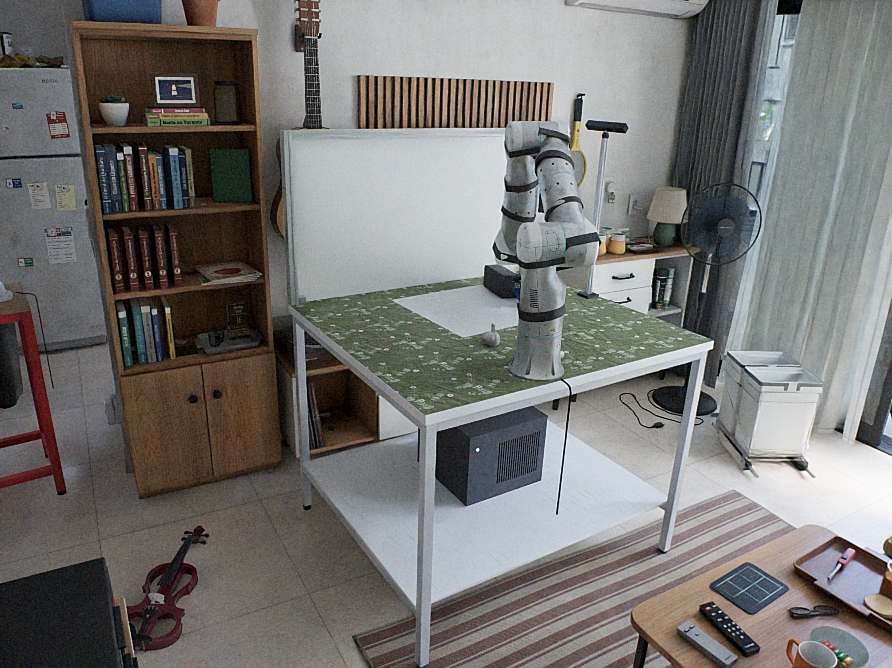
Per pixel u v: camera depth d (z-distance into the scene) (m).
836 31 2.983
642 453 3.191
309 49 2.561
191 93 2.371
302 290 2.421
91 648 1.021
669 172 3.894
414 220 2.575
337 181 2.359
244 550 2.442
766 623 1.609
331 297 2.492
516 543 2.180
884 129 2.879
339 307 2.389
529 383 1.829
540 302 1.786
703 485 2.942
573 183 1.842
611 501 2.418
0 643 1.019
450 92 3.027
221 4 2.474
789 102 3.263
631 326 2.295
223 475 2.863
